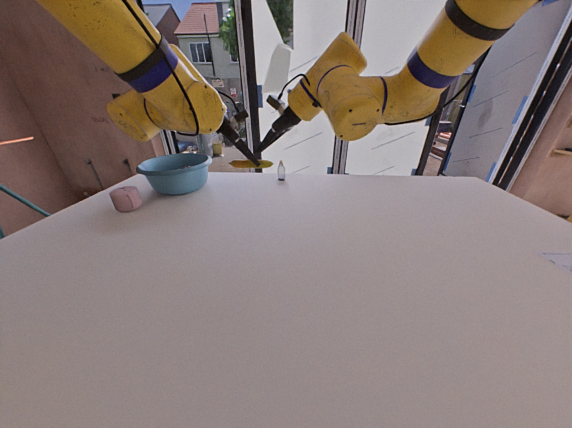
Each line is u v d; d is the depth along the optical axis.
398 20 1.678
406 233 0.666
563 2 1.745
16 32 1.662
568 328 0.394
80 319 0.419
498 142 2.292
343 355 0.357
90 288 0.487
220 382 0.325
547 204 2.161
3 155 1.763
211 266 0.546
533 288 0.475
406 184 1.025
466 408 0.295
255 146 2.154
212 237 0.657
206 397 0.309
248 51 1.797
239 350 0.365
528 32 2.006
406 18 1.670
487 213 0.772
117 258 0.576
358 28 1.694
